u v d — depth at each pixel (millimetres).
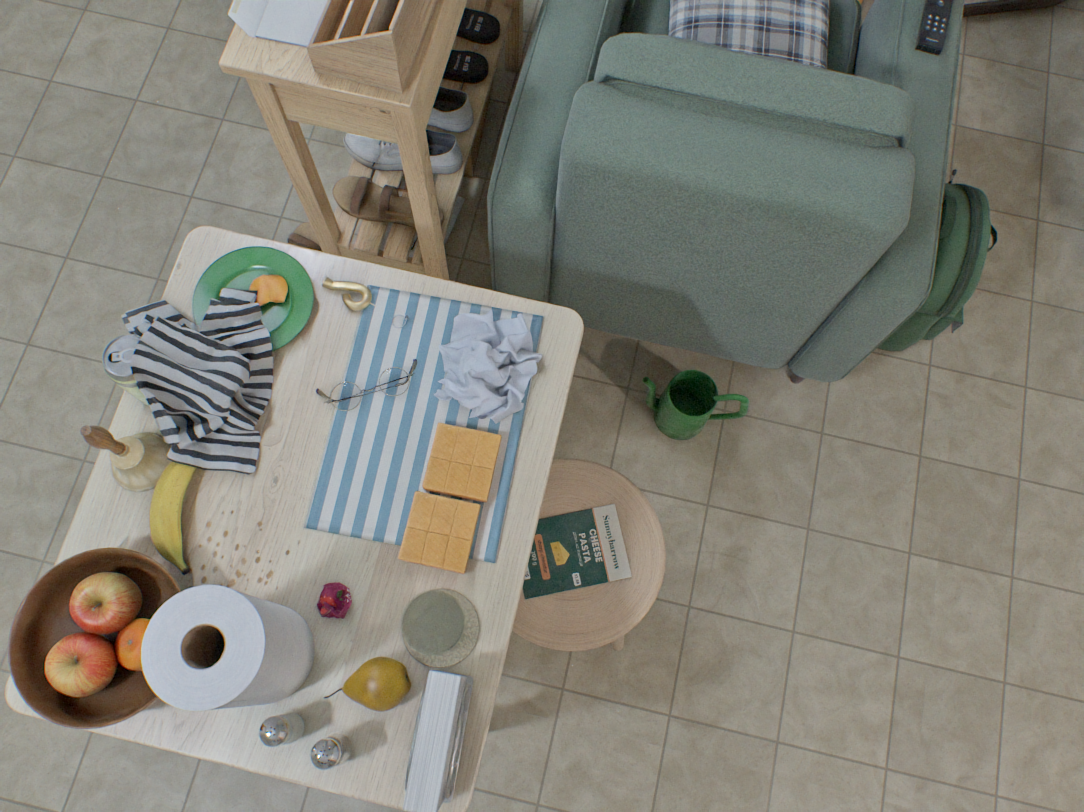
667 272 1553
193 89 2196
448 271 2070
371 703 1032
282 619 980
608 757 1764
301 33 1293
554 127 1497
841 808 1749
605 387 1997
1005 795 1766
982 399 2018
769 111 1283
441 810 1047
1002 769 1781
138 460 1107
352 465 1166
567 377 1215
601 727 1780
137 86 2194
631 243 1476
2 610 1810
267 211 2102
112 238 2068
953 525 1928
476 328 1220
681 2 1703
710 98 1286
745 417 1986
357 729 1071
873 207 1268
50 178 2109
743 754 1773
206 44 2237
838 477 1952
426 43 1300
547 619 1392
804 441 1974
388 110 1337
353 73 1257
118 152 2136
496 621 1114
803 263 1411
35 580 1830
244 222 2091
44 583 1045
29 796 1709
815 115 1271
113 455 1104
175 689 861
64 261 2046
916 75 1553
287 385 1199
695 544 1897
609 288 1656
